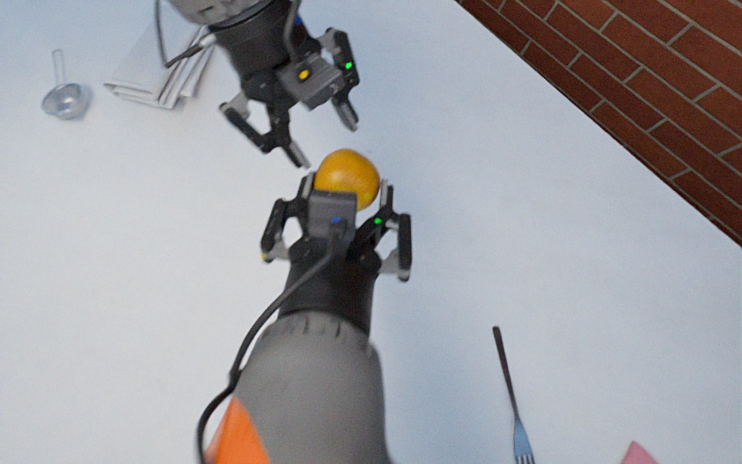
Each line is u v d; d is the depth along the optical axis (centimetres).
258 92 40.5
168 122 81.8
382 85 88.5
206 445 58.6
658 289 71.9
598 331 68.3
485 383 64.0
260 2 36.4
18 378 61.1
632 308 70.3
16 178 74.9
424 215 75.9
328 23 95.6
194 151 79.3
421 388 63.2
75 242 70.3
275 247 41.8
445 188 78.6
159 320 65.6
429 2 100.2
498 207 77.3
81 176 75.7
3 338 63.4
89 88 84.4
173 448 58.3
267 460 24.4
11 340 63.3
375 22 96.5
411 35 95.2
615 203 78.9
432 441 60.2
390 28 95.9
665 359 67.0
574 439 61.4
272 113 43.1
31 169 75.8
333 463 24.5
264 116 83.6
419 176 79.4
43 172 75.7
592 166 82.3
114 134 80.0
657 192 80.4
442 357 65.3
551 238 75.1
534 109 87.8
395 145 82.2
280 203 45.0
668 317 69.9
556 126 86.1
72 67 86.4
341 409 27.4
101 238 70.9
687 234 76.8
